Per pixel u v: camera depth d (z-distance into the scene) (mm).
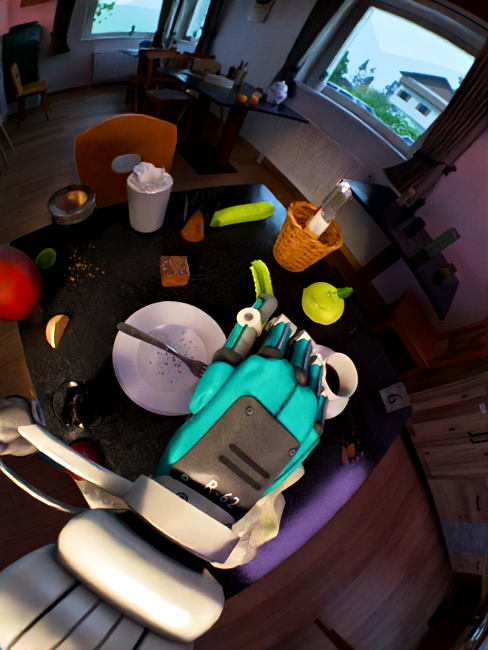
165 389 344
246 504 69
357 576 898
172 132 547
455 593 889
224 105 945
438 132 776
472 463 885
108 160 518
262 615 680
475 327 985
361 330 543
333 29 767
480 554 697
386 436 455
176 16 1360
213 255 475
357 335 532
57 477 726
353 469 399
